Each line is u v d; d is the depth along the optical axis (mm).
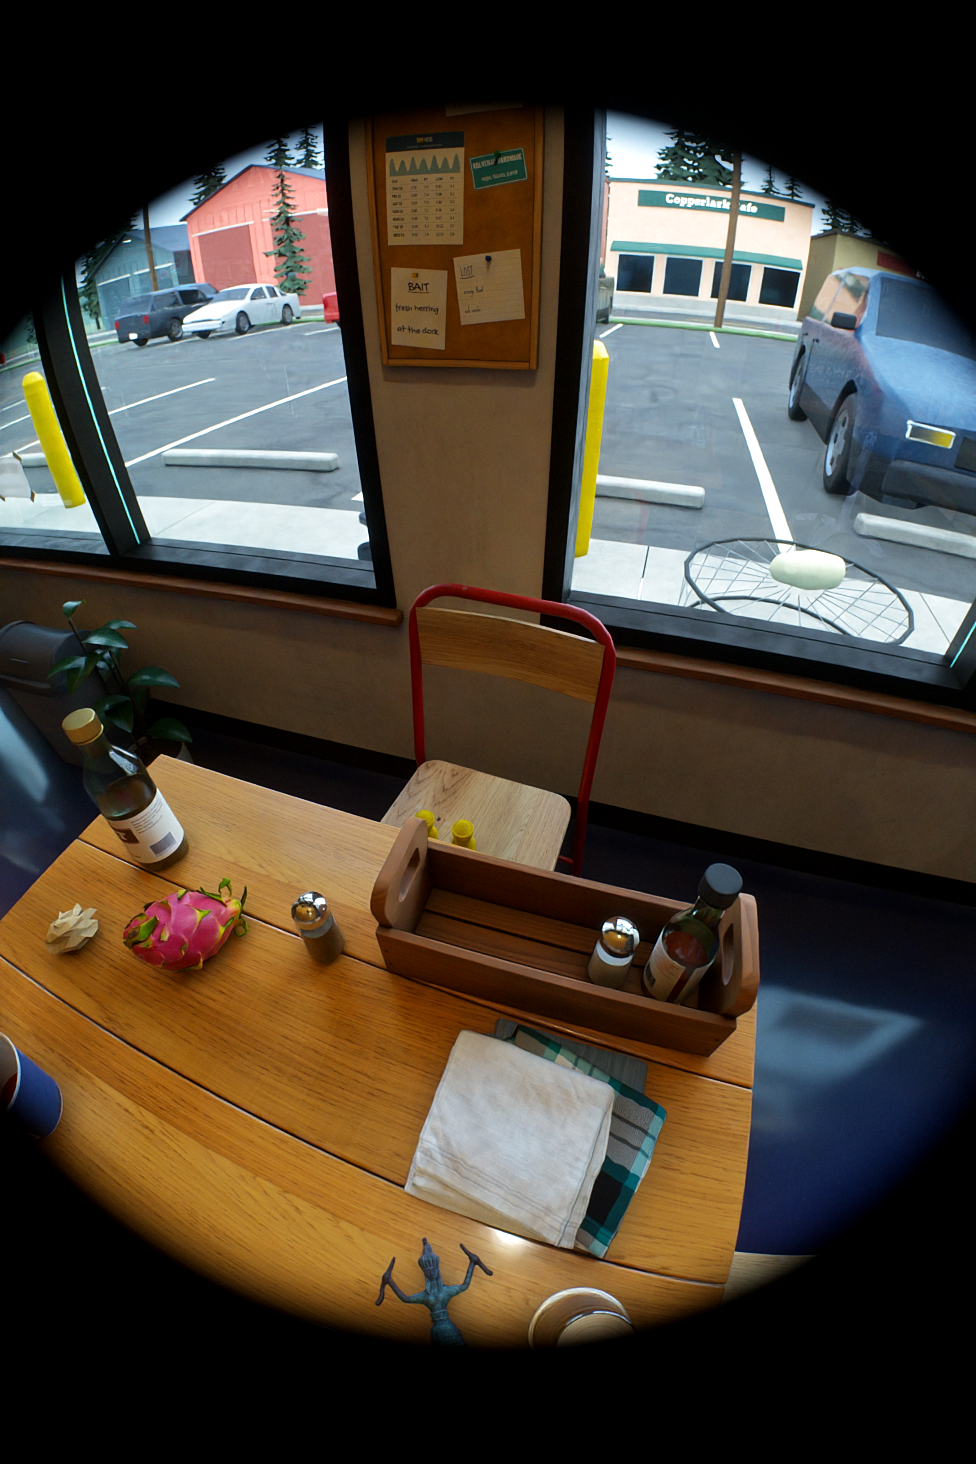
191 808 664
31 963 502
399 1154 400
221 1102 422
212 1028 469
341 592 1287
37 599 1701
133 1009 477
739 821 1388
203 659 1623
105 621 1656
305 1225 358
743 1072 441
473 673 1335
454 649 980
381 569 1210
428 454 1014
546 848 966
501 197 701
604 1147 383
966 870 1255
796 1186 896
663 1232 355
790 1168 923
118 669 1320
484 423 947
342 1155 398
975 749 1043
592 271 778
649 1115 397
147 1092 423
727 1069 444
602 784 1452
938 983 1178
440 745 1548
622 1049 461
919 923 1302
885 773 1155
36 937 525
